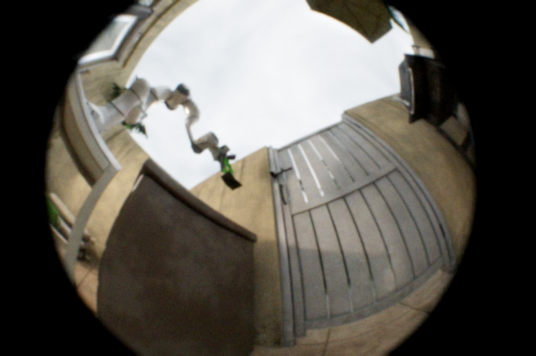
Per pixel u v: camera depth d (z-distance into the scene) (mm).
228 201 962
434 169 194
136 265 117
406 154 368
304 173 792
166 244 206
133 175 932
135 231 152
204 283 233
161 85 412
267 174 920
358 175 559
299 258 494
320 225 530
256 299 389
